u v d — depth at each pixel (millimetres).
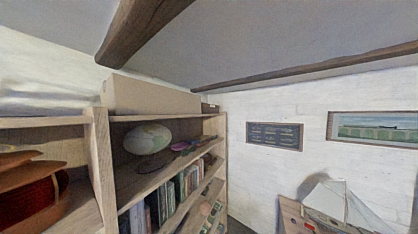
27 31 257
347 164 605
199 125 975
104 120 202
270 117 818
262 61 424
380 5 205
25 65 264
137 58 389
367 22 244
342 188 533
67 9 205
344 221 526
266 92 822
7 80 246
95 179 237
